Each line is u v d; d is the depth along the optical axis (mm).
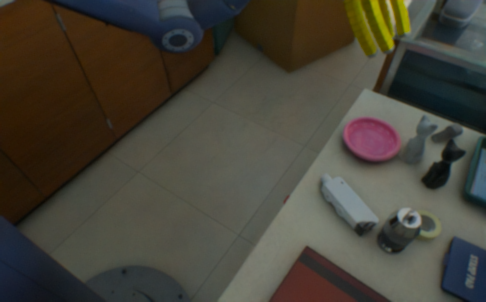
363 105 833
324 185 654
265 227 1449
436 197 667
